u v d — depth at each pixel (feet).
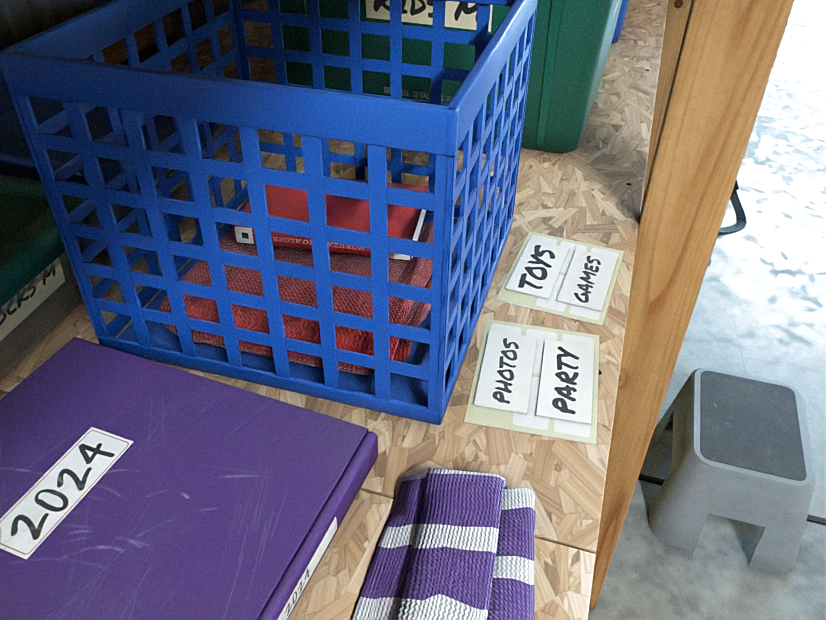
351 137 1.488
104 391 1.930
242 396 1.919
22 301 2.077
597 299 2.407
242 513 1.632
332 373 1.955
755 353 6.322
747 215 8.150
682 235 2.761
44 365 2.007
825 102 10.704
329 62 2.562
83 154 1.736
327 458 1.757
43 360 2.166
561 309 2.374
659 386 3.239
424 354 2.177
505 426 1.970
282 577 1.514
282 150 2.848
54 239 2.029
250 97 1.500
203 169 1.658
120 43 3.966
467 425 1.976
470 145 1.612
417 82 3.242
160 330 2.254
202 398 1.913
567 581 1.613
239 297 1.882
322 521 1.618
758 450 4.529
